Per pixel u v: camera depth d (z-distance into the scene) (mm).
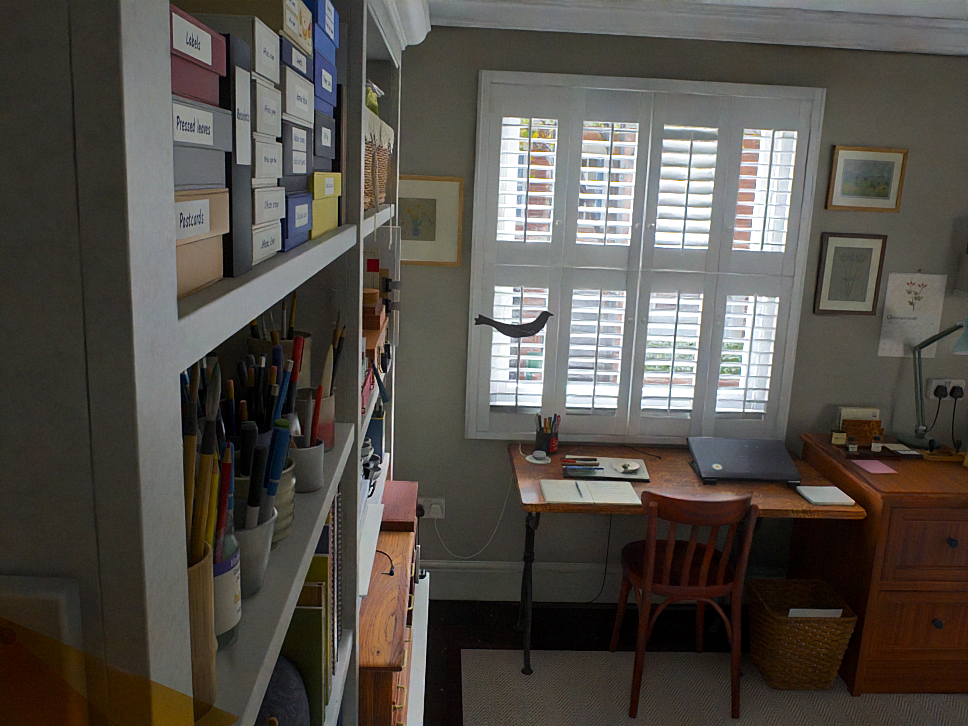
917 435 3475
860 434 3481
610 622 3574
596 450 3498
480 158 3292
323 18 976
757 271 3433
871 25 2926
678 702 3023
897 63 3319
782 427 3573
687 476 3229
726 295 3448
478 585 3706
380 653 1509
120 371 350
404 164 3332
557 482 3083
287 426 830
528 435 3538
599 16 2919
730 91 3273
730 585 2934
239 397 1327
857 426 3502
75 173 333
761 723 2918
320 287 1295
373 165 1512
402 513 2085
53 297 342
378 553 1908
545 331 3453
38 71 324
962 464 3228
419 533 3664
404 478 3608
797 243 3415
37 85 325
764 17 2905
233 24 633
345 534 1369
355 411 1326
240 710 611
